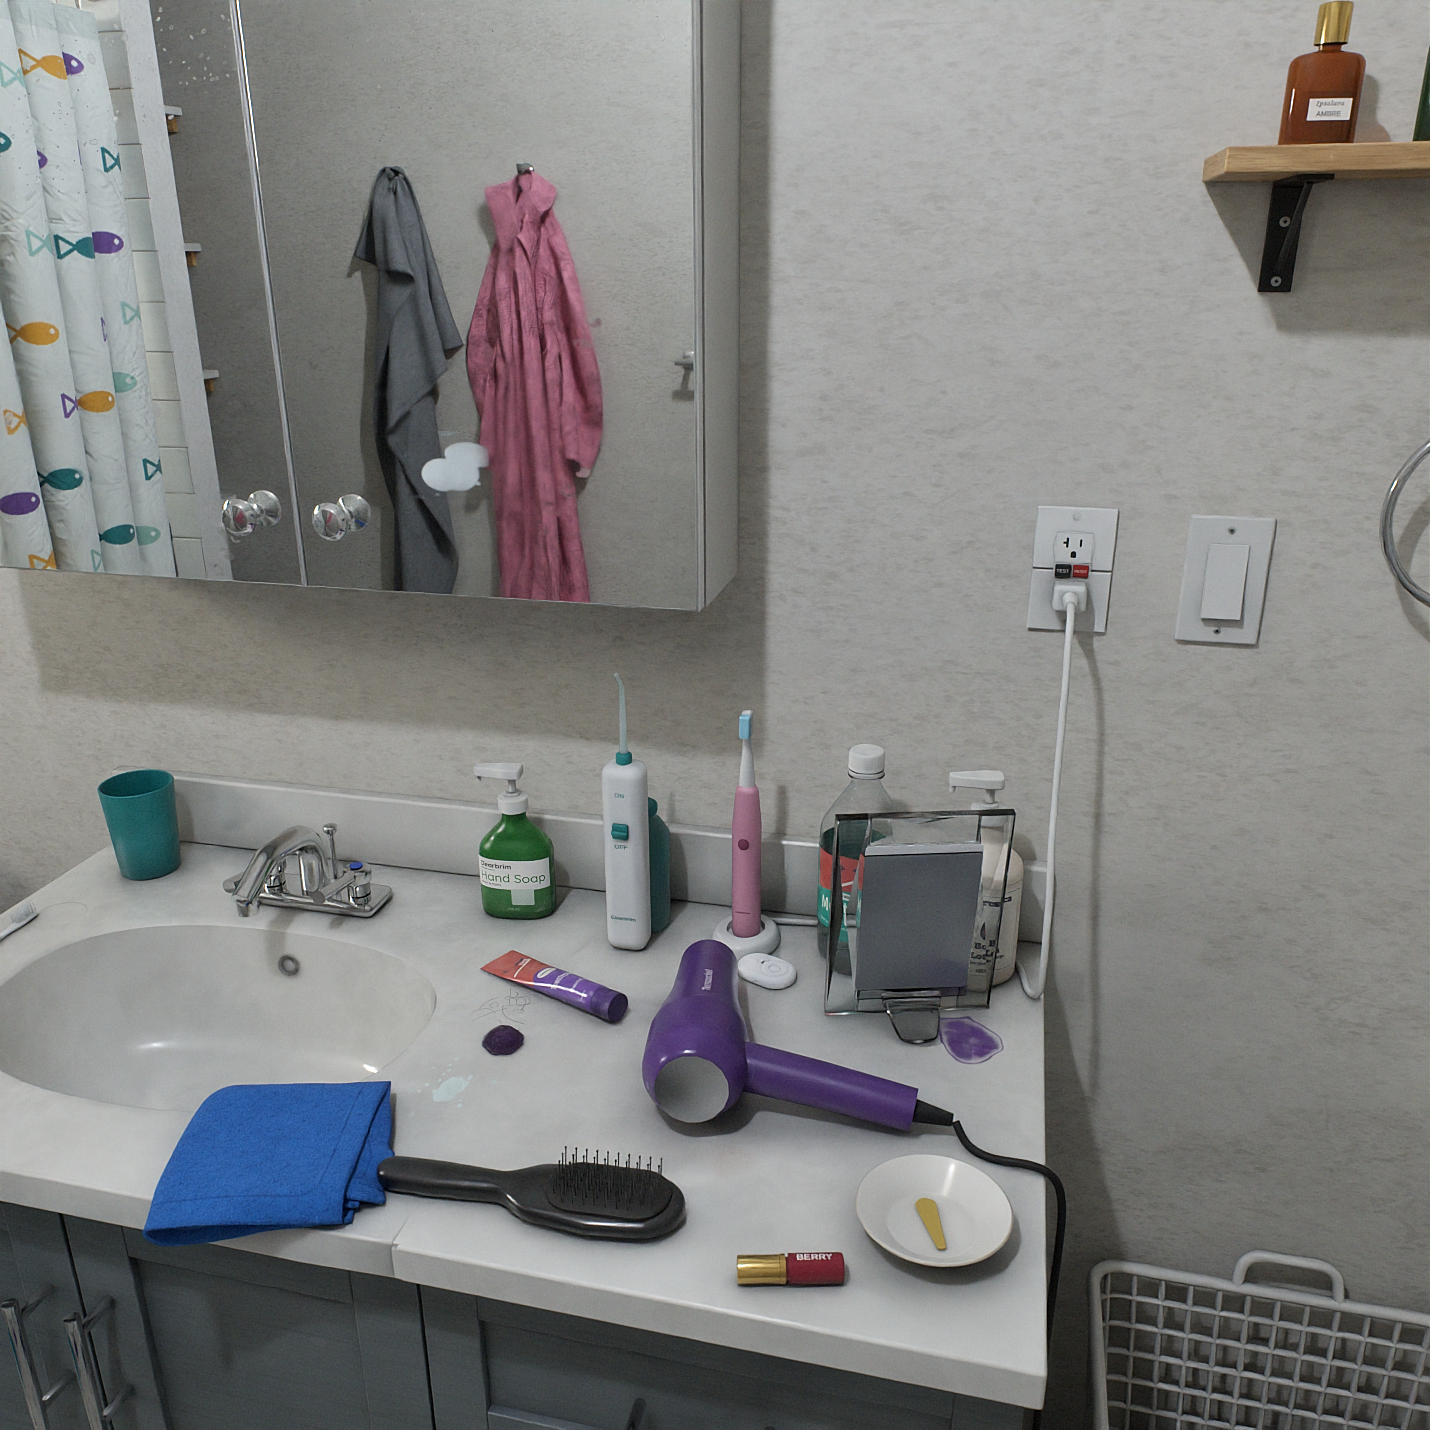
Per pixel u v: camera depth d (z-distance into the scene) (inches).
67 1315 38.06
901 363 43.33
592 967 47.49
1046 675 45.90
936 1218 34.50
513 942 49.25
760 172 42.30
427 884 53.82
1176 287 40.41
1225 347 40.66
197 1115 38.24
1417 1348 50.42
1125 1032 50.17
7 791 60.48
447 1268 34.01
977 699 46.86
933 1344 31.05
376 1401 38.13
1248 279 39.82
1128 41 38.38
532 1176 35.77
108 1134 38.66
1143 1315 54.74
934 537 45.15
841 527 45.86
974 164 40.61
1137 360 41.45
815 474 45.42
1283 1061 48.91
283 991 51.13
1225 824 46.19
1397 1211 49.96
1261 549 42.32
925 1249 33.58
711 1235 34.53
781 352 44.21
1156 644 44.53
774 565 47.00
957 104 40.13
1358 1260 51.16
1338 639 42.95
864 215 41.97
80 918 51.25
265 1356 39.18
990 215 41.02
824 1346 31.63
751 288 43.70
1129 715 45.65
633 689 50.26
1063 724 42.44
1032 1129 38.60
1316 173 34.71
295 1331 38.41
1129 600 44.22
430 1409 37.68
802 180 42.07
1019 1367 30.41
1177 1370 55.32
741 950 47.66
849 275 42.75
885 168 41.31
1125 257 40.47
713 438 41.76
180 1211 34.68
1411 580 40.08
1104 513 43.22
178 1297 39.23
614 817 46.39
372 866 55.43
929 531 45.12
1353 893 45.90
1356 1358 51.31
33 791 60.07
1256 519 42.05
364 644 52.63
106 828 59.74
